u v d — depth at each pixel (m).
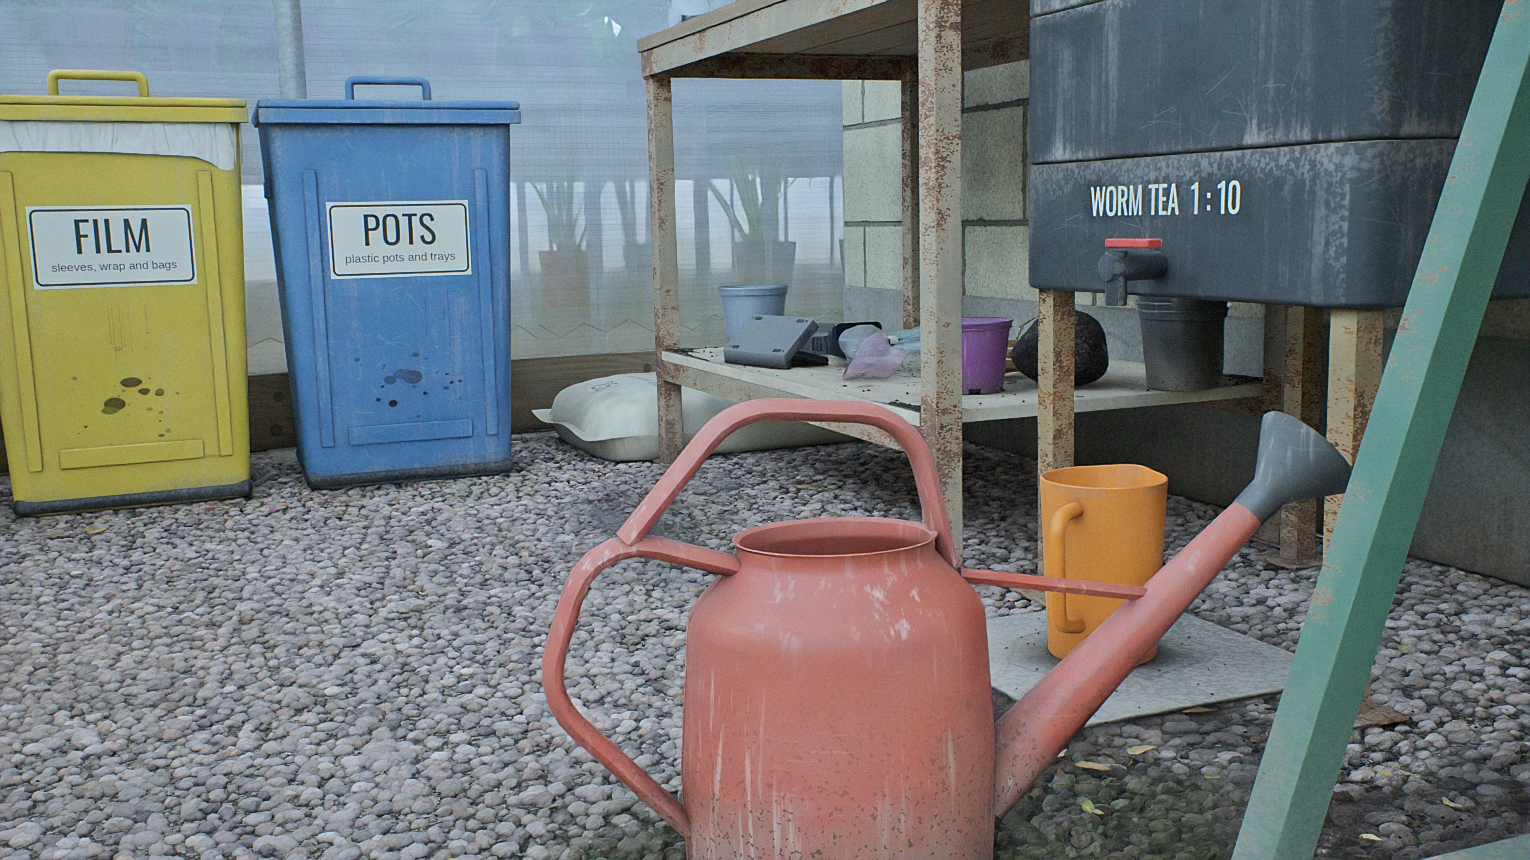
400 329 2.338
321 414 2.312
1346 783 1.076
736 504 2.154
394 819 1.057
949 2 1.536
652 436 2.521
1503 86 0.848
